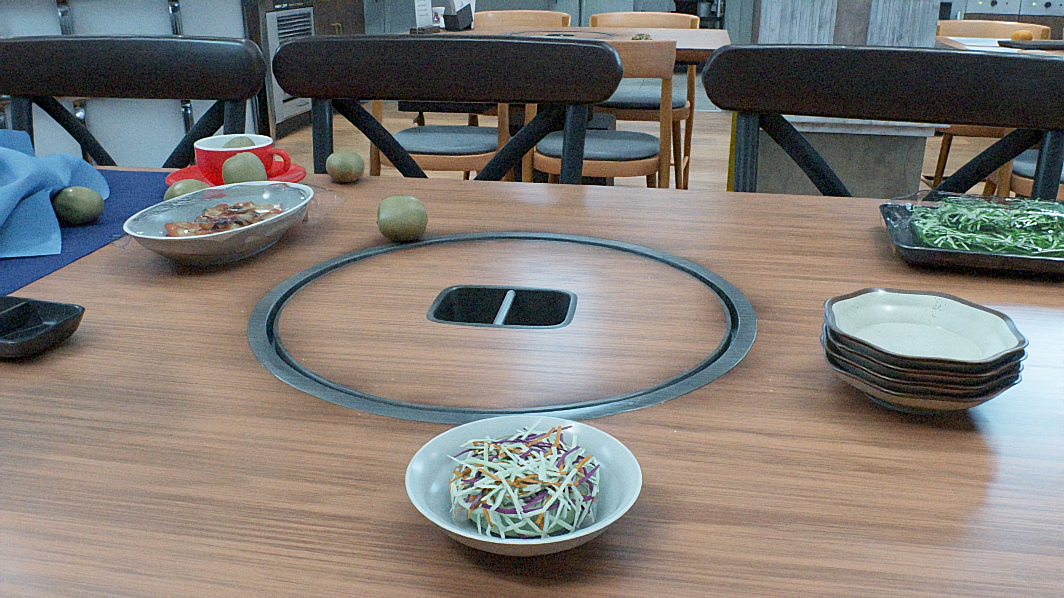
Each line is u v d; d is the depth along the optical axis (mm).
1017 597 386
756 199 1031
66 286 758
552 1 6110
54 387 578
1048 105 1023
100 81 1283
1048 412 546
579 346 644
